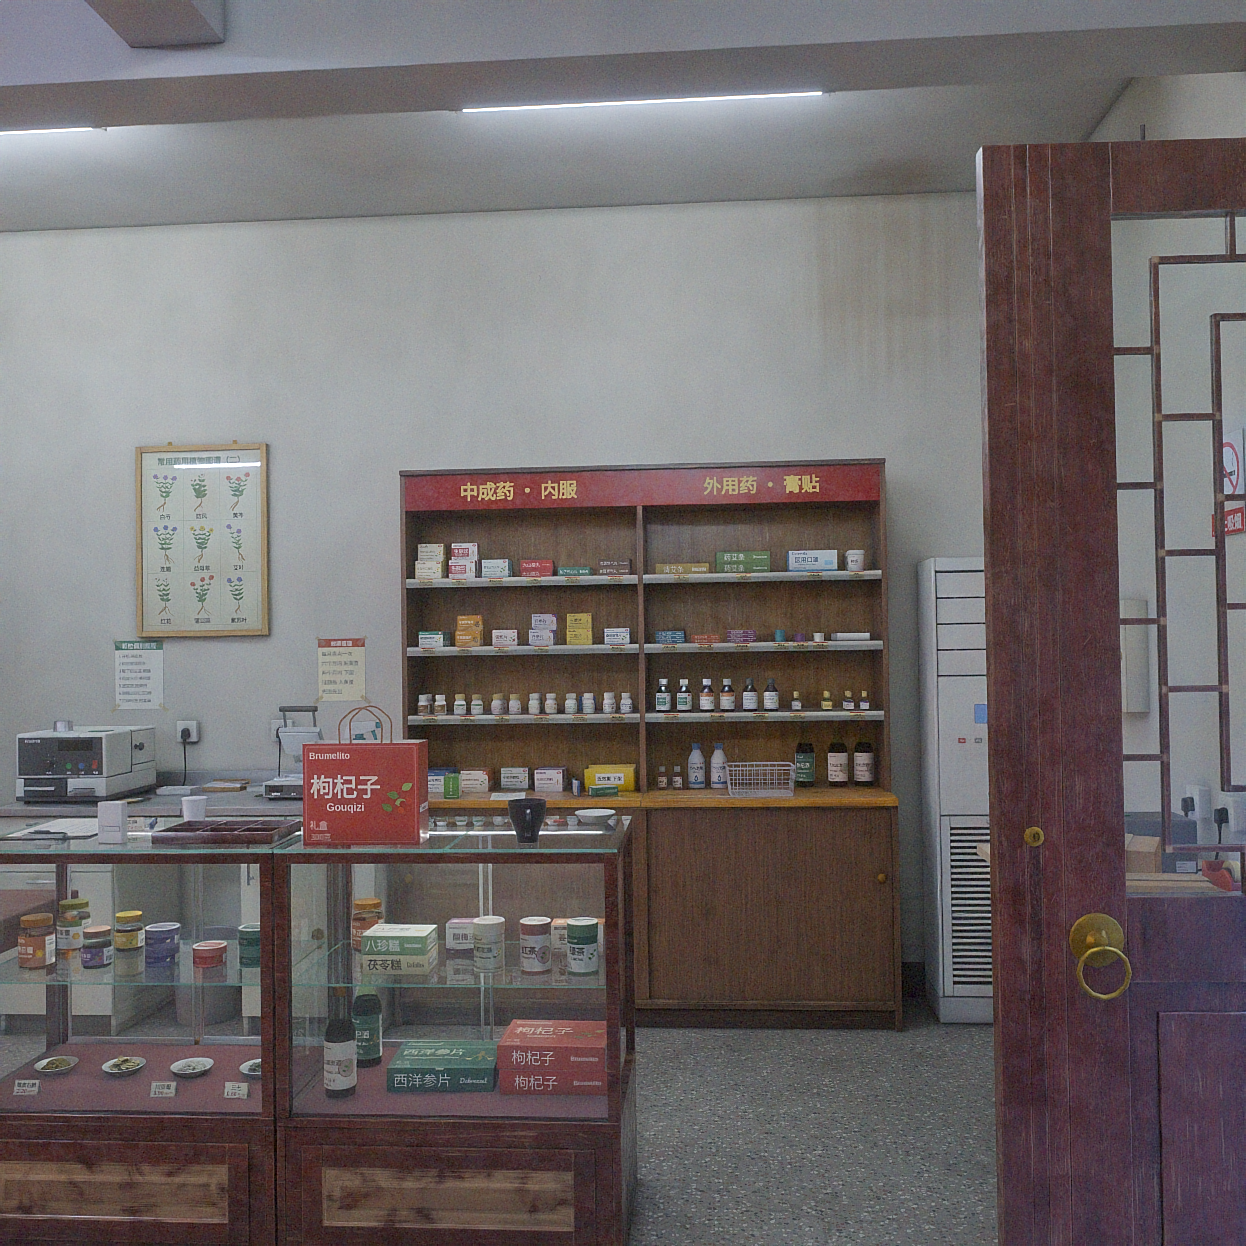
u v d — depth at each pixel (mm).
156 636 4935
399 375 4902
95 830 2989
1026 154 1940
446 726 4847
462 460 4876
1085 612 1922
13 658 5005
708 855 4365
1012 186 1941
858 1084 3788
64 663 4988
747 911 4351
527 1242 2645
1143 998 1919
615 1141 2638
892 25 2825
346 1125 2684
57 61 2980
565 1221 2644
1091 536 1924
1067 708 1921
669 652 4784
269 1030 2702
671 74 2982
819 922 4330
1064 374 1931
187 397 4968
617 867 2659
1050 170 1937
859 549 4735
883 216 4765
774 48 2858
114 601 4976
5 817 4391
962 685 4380
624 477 4551
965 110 4009
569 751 4807
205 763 4934
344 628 4900
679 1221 2912
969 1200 2998
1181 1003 1917
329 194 4672
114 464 4986
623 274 4839
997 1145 1941
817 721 4735
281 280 4946
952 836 4379
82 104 3099
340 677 4896
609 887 2649
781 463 4495
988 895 4364
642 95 3094
